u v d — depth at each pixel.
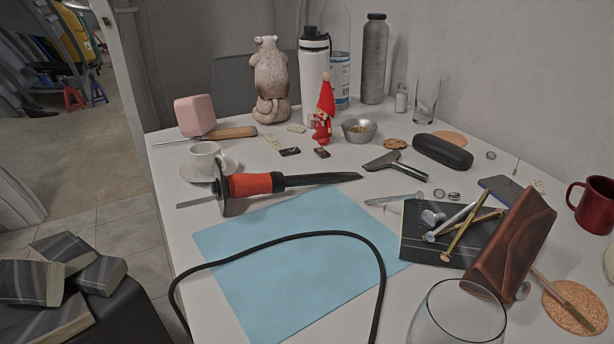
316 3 1.358
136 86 1.117
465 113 0.882
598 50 0.553
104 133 2.620
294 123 0.926
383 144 0.812
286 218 0.583
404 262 0.502
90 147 2.421
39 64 3.584
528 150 0.756
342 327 0.414
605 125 0.582
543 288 0.467
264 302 0.440
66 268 0.818
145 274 1.431
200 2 1.551
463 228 0.485
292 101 1.447
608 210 0.524
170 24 1.537
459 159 0.704
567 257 0.517
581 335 0.398
